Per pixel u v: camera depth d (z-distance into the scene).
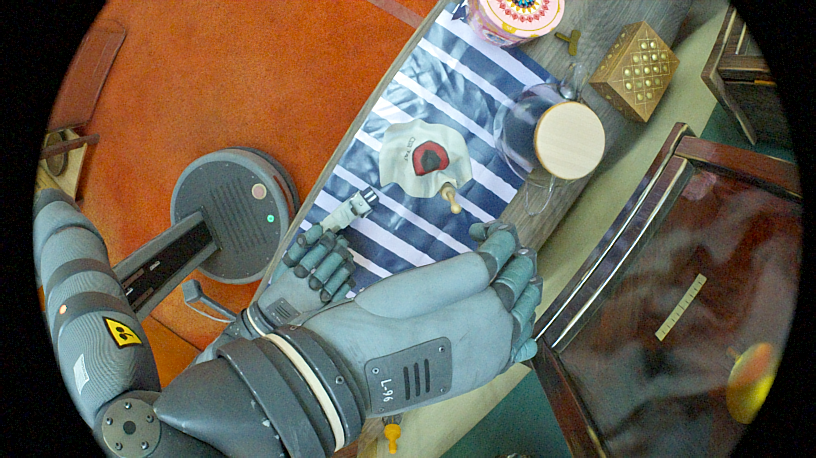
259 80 1.196
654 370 0.275
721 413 0.184
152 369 0.138
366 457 0.734
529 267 0.214
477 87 0.510
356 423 0.137
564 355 0.327
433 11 0.475
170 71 1.149
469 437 0.475
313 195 0.548
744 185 0.211
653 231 0.267
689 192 0.283
